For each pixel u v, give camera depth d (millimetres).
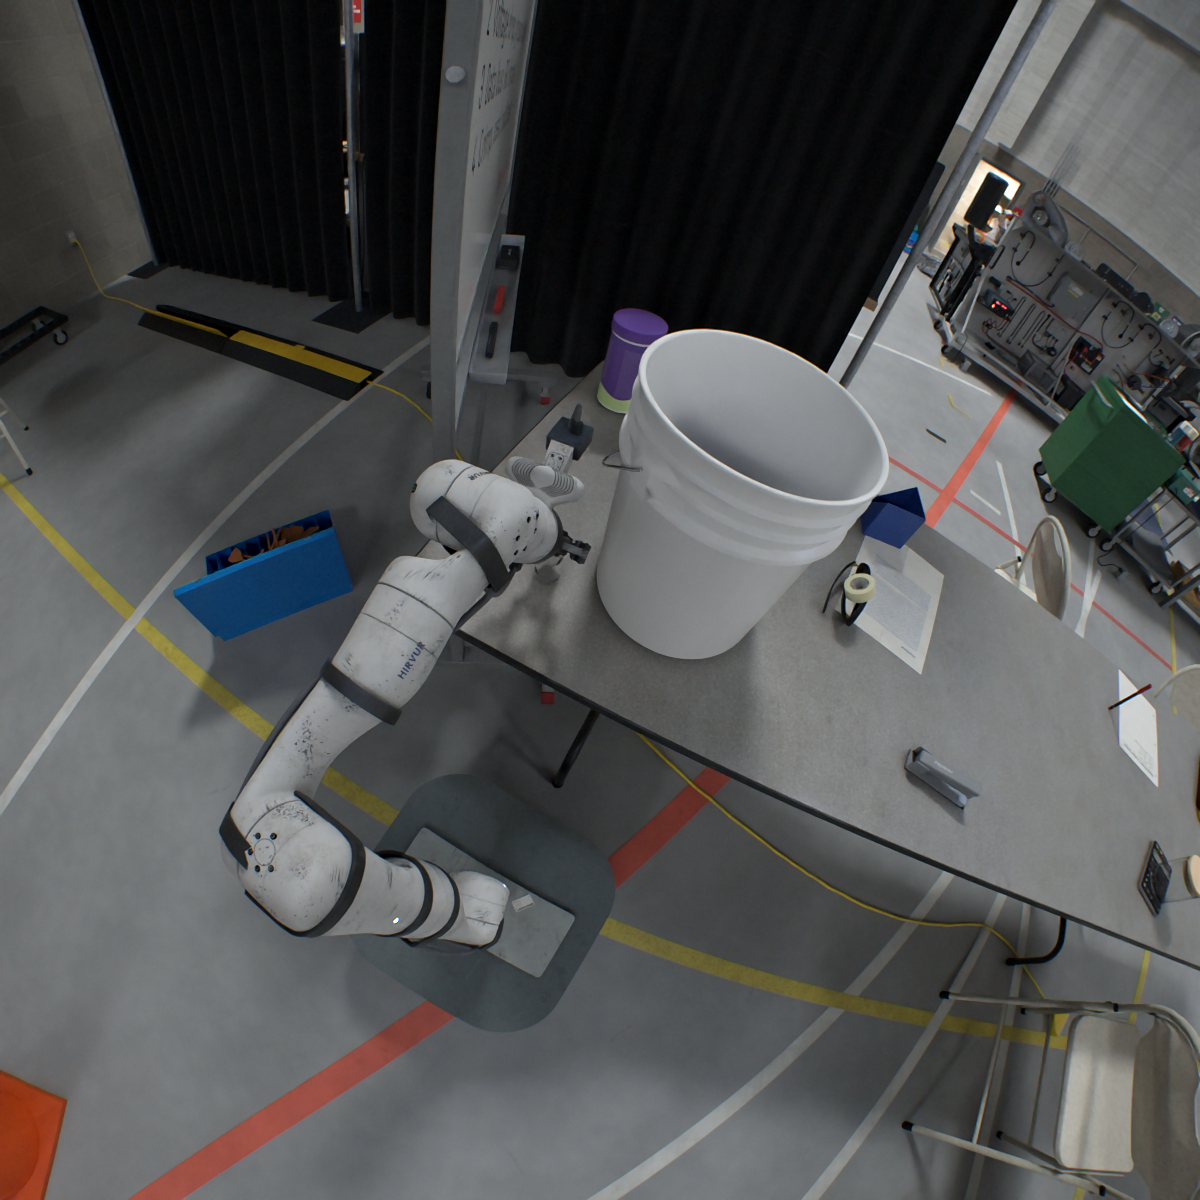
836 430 637
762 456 757
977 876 661
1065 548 1140
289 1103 763
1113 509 2508
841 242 1383
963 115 5437
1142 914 642
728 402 710
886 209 1206
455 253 501
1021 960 1162
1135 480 2282
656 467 525
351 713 354
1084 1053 702
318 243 2125
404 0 1052
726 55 1031
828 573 934
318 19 1134
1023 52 668
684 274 1684
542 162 1527
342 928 319
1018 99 4607
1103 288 2767
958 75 805
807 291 1588
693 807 1401
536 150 1475
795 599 885
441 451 764
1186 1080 447
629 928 1196
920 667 863
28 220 1625
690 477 499
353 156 1654
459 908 510
